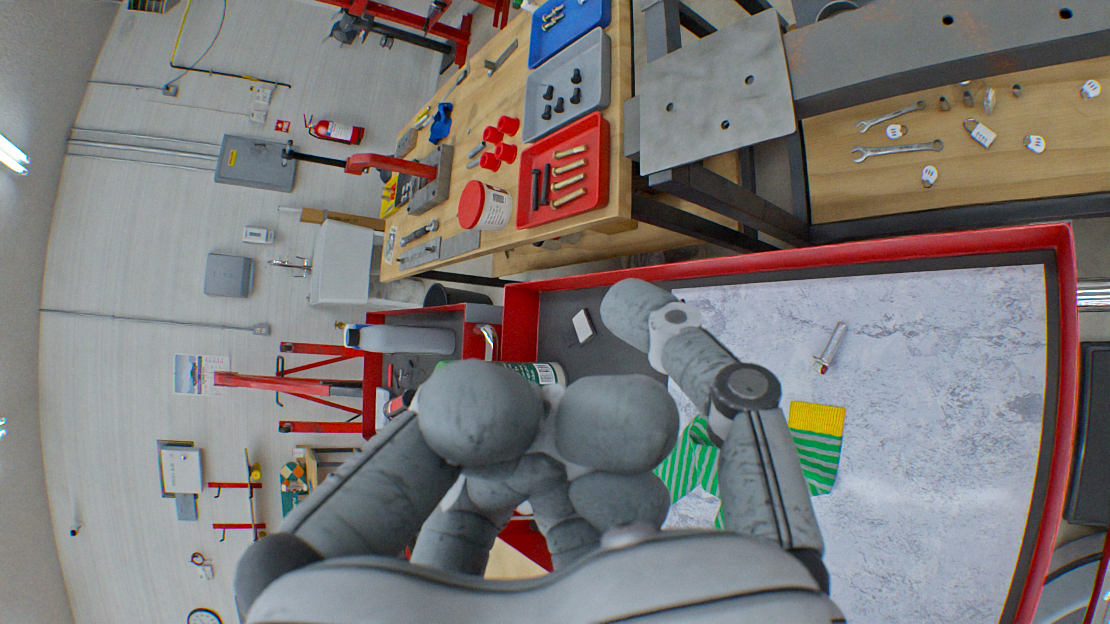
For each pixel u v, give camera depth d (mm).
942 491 289
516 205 998
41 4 1133
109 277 2265
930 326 320
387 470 75
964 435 282
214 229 2786
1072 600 384
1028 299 246
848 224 940
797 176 1052
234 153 2783
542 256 1890
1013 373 253
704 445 476
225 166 2745
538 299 798
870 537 335
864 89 413
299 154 1219
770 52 488
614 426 85
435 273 2048
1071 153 496
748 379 109
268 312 3044
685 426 530
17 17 989
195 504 2564
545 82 1012
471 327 880
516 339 769
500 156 1076
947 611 254
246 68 2858
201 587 2473
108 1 1698
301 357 3188
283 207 3022
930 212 777
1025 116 571
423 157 1653
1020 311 252
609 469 90
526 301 783
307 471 3023
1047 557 168
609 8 836
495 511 108
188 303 2662
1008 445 248
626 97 822
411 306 3177
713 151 559
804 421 410
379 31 3265
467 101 1377
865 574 329
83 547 1909
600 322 668
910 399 328
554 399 104
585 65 894
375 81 3552
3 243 1358
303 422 2696
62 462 1916
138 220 2405
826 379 398
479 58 1349
